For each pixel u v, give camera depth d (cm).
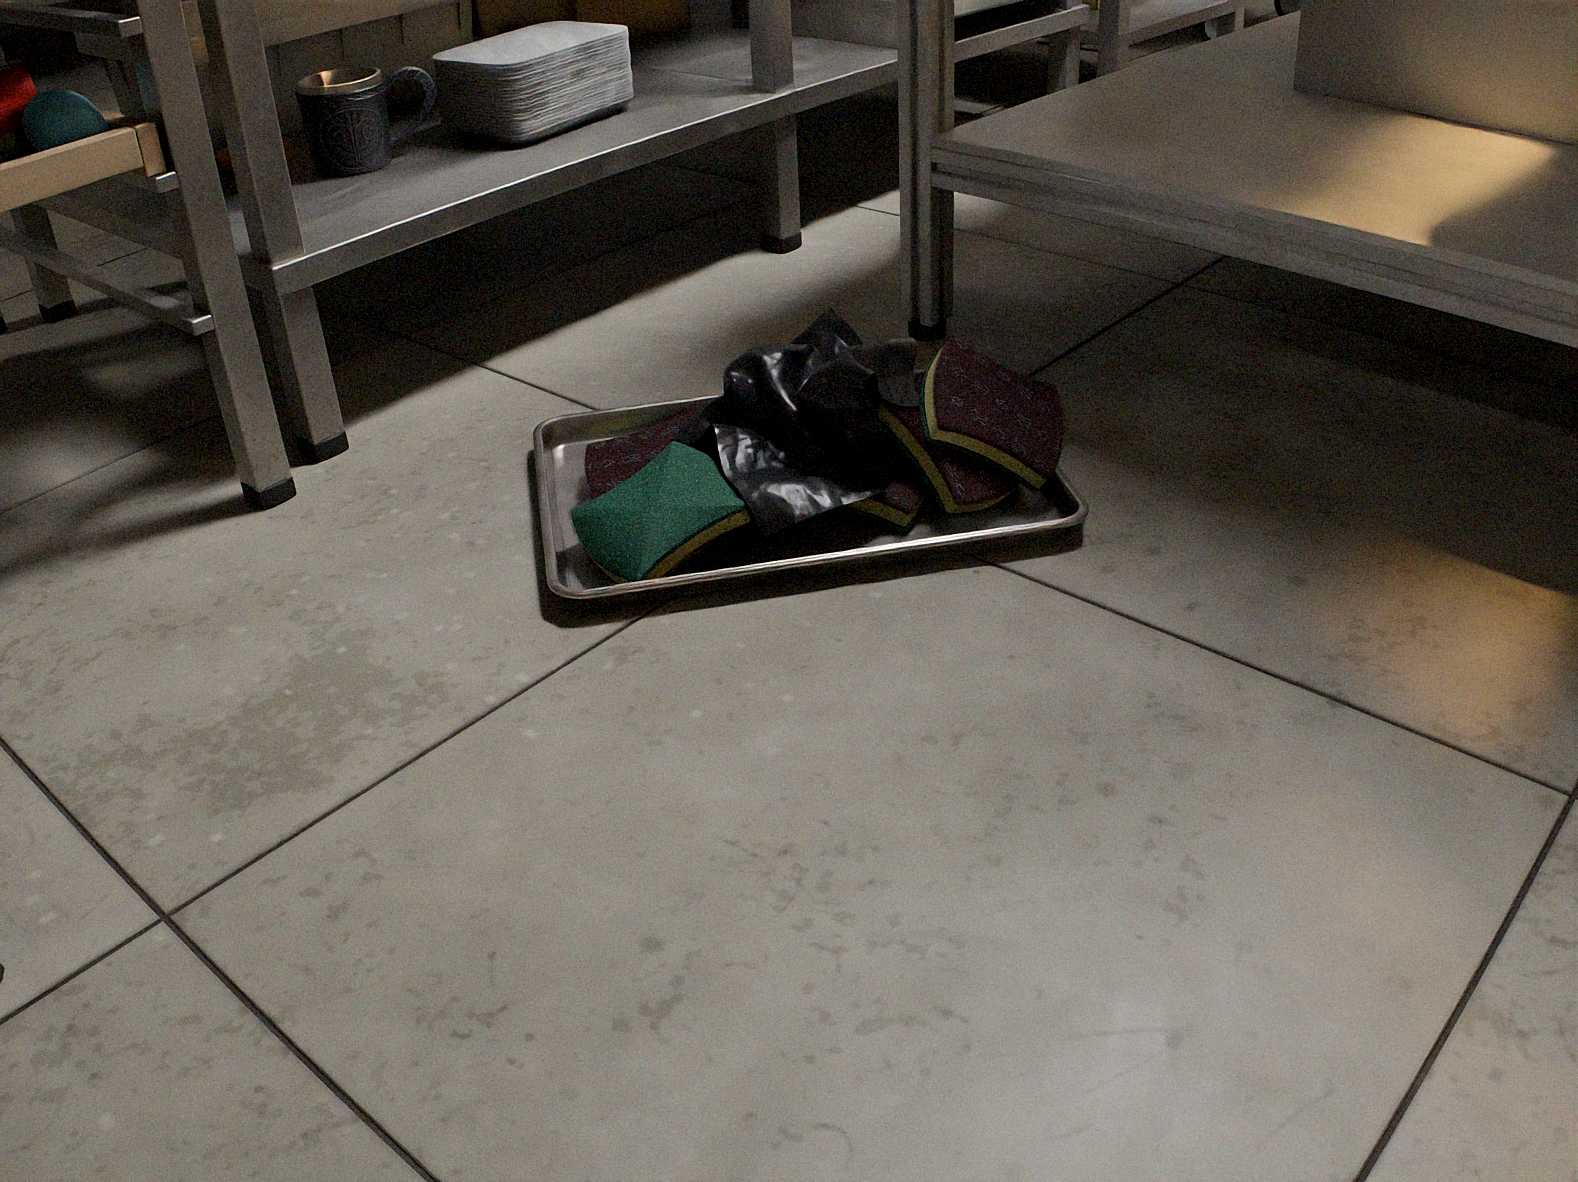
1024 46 280.0
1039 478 120.1
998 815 90.5
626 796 93.4
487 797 93.7
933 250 147.4
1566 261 107.6
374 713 101.8
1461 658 102.2
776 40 164.0
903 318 154.0
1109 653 104.7
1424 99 144.9
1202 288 165.0
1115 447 131.8
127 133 105.9
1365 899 82.5
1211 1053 73.7
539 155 148.8
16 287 187.5
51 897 86.2
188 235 113.4
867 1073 73.9
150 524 127.2
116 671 107.4
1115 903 83.5
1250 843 87.1
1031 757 95.1
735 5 200.8
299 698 103.7
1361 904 82.1
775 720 99.6
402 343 160.2
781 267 174.8
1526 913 80.5
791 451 119.5
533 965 81.1
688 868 87.5
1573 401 137.8
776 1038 76.1
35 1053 75.4
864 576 114.7
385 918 84.5
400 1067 74.9
